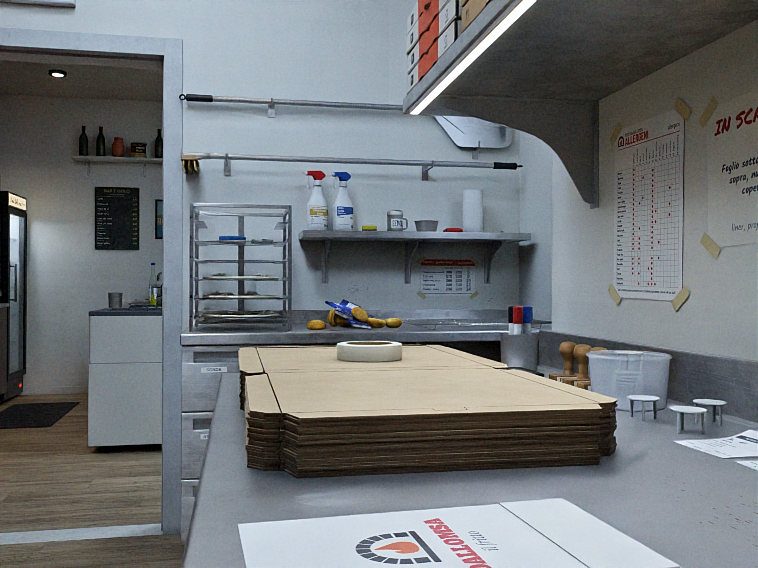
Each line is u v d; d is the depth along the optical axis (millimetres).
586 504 592
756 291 973
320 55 3325
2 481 4051
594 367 1171
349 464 676
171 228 3193
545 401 762
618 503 596
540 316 3245
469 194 3318
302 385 878
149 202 7424
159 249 7439
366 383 897
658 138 1197
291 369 1042
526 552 482
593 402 757
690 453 773
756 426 913
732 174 1018
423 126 3411
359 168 3356
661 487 643
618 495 618
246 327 2981
